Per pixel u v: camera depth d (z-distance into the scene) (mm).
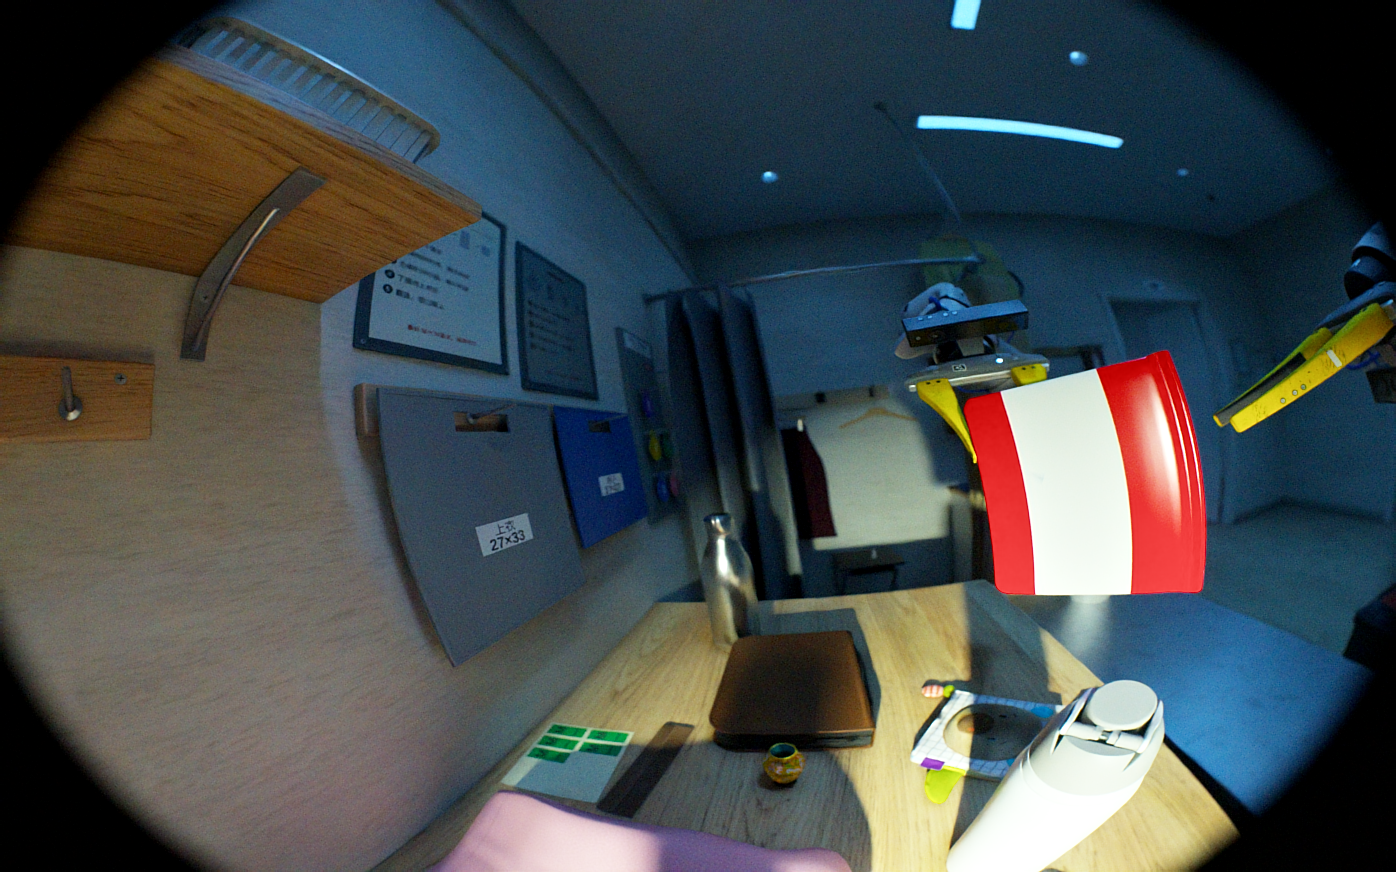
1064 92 559
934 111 930
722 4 450
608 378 854
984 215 1771
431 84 290
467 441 389
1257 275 972
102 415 77
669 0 425
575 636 548
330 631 217
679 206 1800
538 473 501
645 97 927
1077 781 65
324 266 198
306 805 91
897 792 213
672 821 214
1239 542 1091
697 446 1134
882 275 1973
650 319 1216
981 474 271
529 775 281
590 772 295
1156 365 156
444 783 223
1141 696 83
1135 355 2963
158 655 77
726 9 474
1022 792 86
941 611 600
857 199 1763
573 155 774
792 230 2074
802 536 2075
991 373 339
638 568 825
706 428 1177
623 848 144
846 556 1904
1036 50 381
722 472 1062
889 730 320
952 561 1945
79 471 63
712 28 569
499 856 137
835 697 368
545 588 456
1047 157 1066
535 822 176
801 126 1140
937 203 1736
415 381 368
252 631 155
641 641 658
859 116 1040
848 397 2042
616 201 1055
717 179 1561
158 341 118
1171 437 152
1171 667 276
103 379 75
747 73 811
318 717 164
